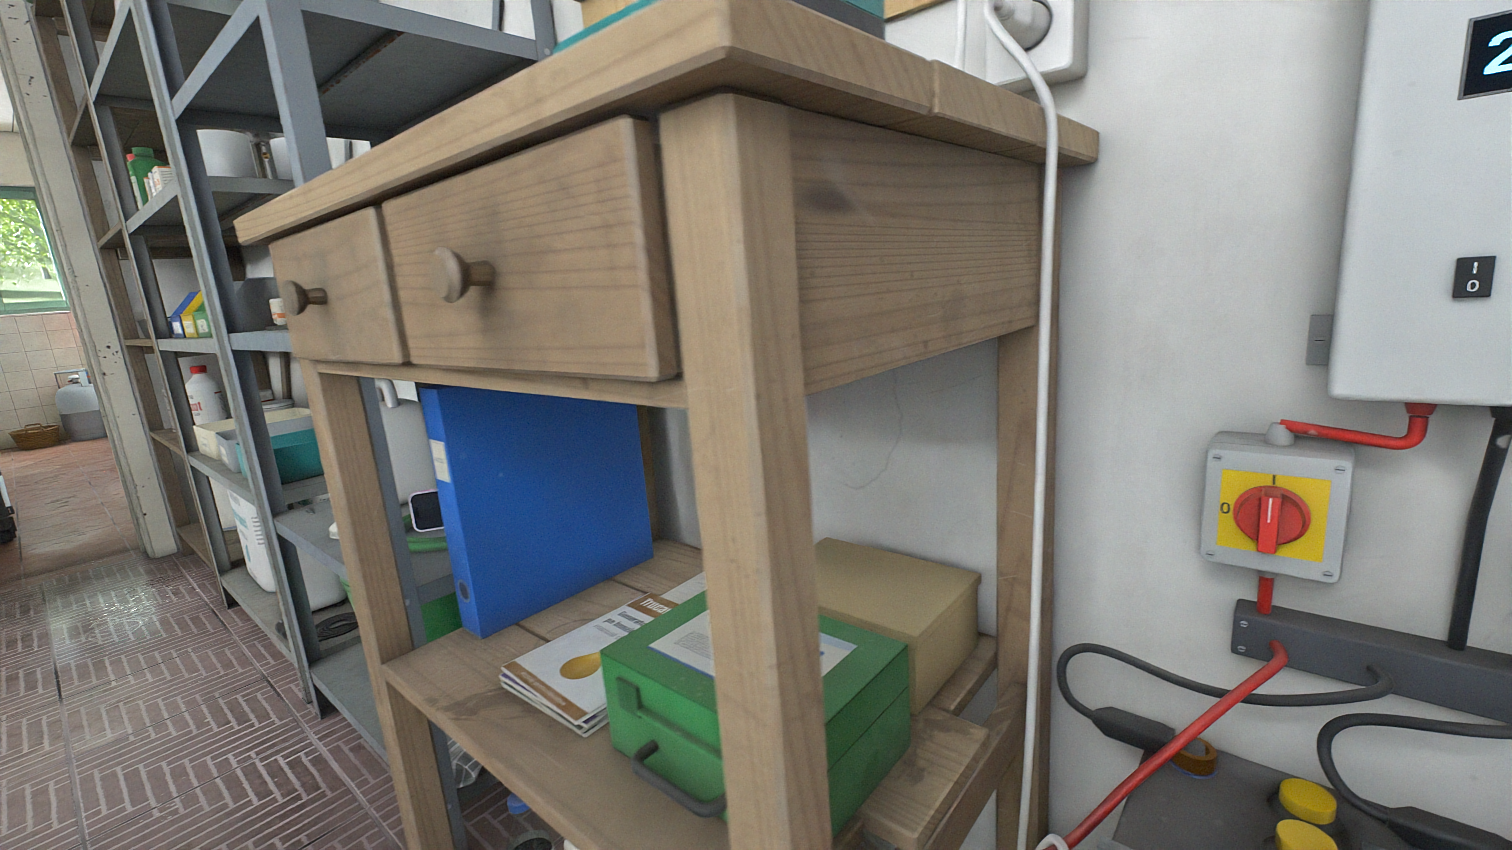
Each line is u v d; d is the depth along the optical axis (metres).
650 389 0.340
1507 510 0.473
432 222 0.419
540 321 0.360
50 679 1.694
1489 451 0.444
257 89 1.145
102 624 1.988
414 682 0.732
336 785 1.231
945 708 0.622
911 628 0.603
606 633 0.766
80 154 2.225
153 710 1.520
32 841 1.155
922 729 0.593
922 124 0.372
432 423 0.773
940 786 0.527
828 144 0.330
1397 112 0.400
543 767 0.584
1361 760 0.560
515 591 0.843
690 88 0.268
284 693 1.546
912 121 0.363
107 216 2.352
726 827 0.504
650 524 1.082
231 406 1.364
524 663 0.717
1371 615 0.535
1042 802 0.711
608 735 0.619
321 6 0.813
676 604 0.822
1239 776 0.540
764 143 0.283
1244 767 0.548
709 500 0.321
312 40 0.960
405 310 0.475
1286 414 0.544
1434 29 0.384
